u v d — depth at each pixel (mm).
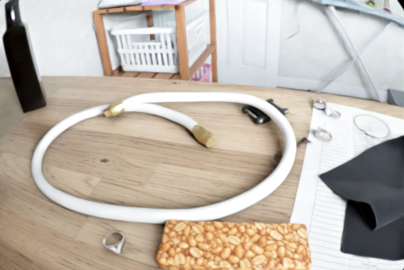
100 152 333
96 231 237
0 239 220
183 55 1045
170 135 355
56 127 364
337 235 217
